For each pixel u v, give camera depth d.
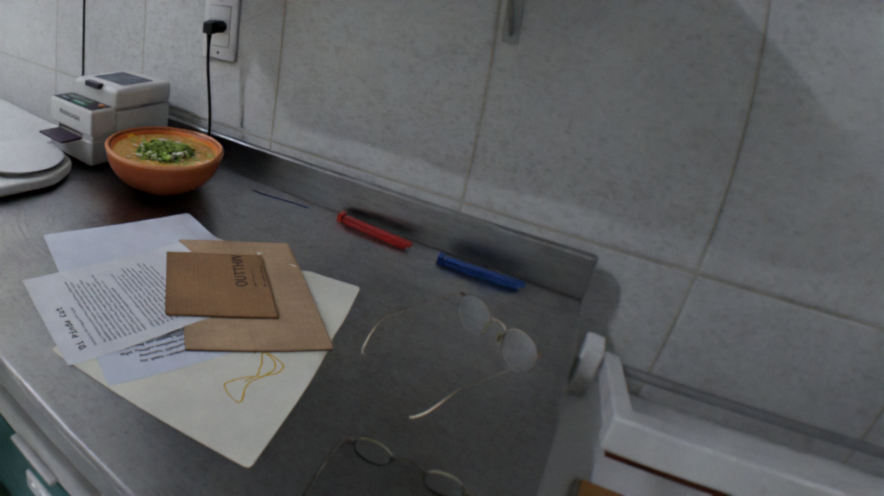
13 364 0.419
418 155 0.667
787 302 0.297
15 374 0.409
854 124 0.247
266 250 0.632
